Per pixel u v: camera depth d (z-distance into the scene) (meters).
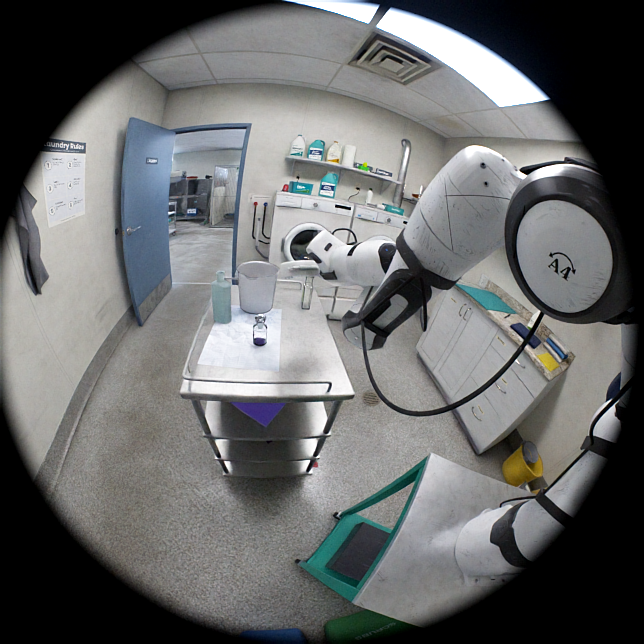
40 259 0.500
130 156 0.963
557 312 0.078
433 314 1.900
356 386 1.760
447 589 0.126
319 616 0.349
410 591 0.140
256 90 1.390
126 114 0.746
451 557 0.183
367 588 0.157
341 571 0.448
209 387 0.520
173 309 2.179
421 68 0.677
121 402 1.126
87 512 0.407
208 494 0.862
